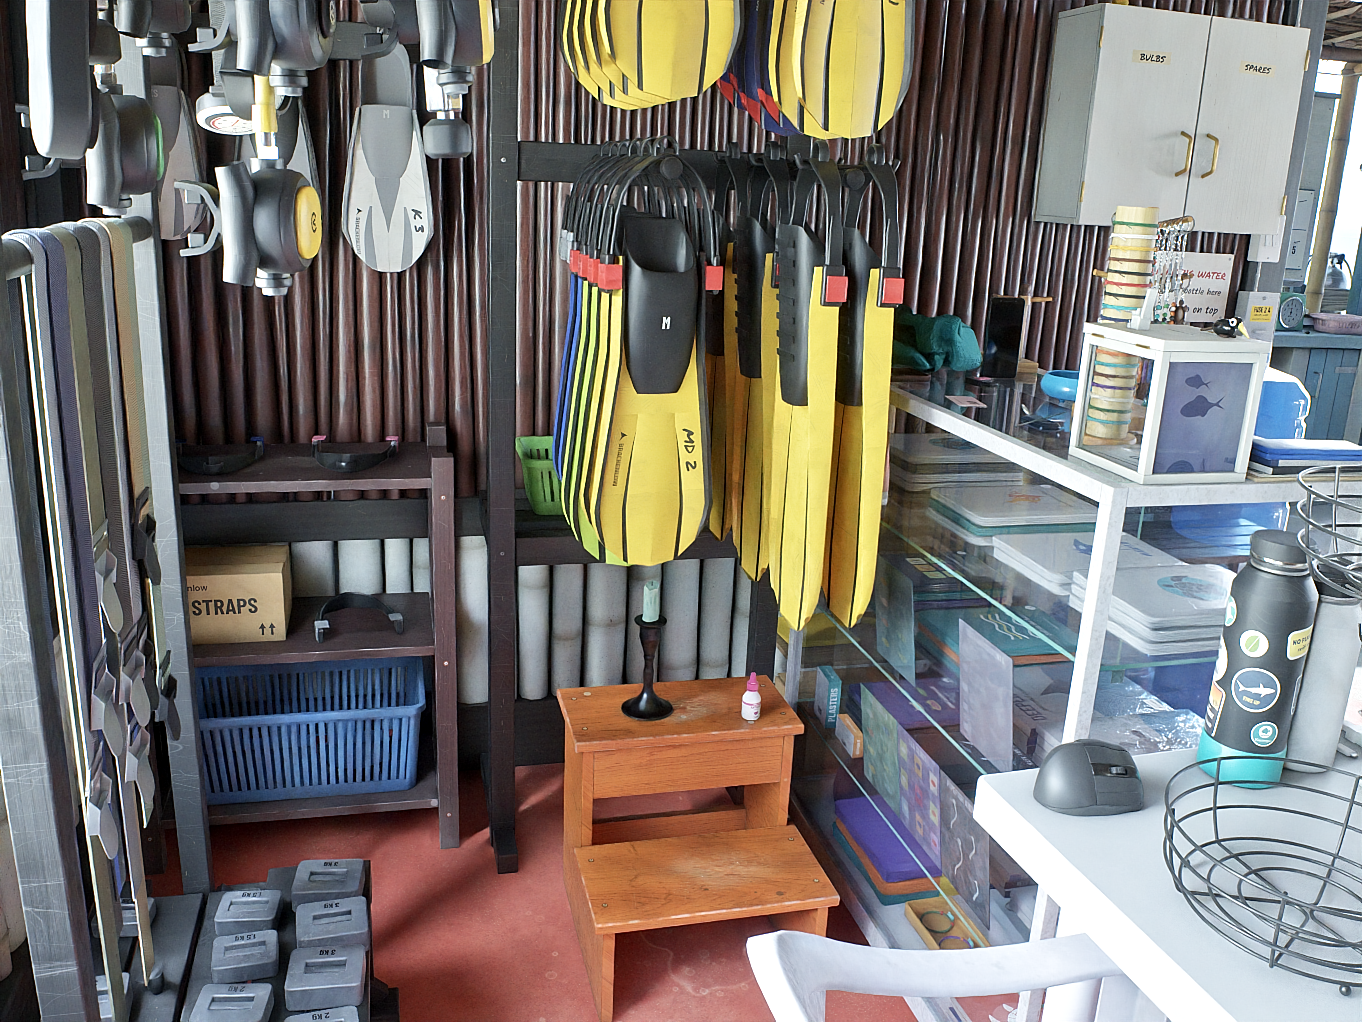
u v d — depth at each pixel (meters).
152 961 1.424
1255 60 2.422
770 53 1.620
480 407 2.408
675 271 1.629
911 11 1.590
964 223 2.585
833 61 1.560
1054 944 1.106
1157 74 2.374
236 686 2.452
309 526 2.380
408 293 2.305
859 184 1.584
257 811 2.201
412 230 2.086
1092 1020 1.247
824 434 1.629
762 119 1.840
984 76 2.487
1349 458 1.390
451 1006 1.872
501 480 2.119
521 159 1.980
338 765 2.381
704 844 2.011
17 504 0.860
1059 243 2.642
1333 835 1.168
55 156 0.728
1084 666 1.359
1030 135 2.545
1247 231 2.537
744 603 2.705
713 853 1.985
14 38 1.900
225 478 2.031
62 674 2.023
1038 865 1.150
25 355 1.980
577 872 2.040
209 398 2.264
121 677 1.181
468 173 2.278
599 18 1.446
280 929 1.588
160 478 1.481
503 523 2.144
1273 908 1.040
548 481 2.228
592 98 2.291
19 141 1.960
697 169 2.062
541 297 2.374
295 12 0.700
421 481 2.094
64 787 0.957
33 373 1.021
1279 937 0.997
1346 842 1.155
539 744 2.658
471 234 2.309
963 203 2.551
